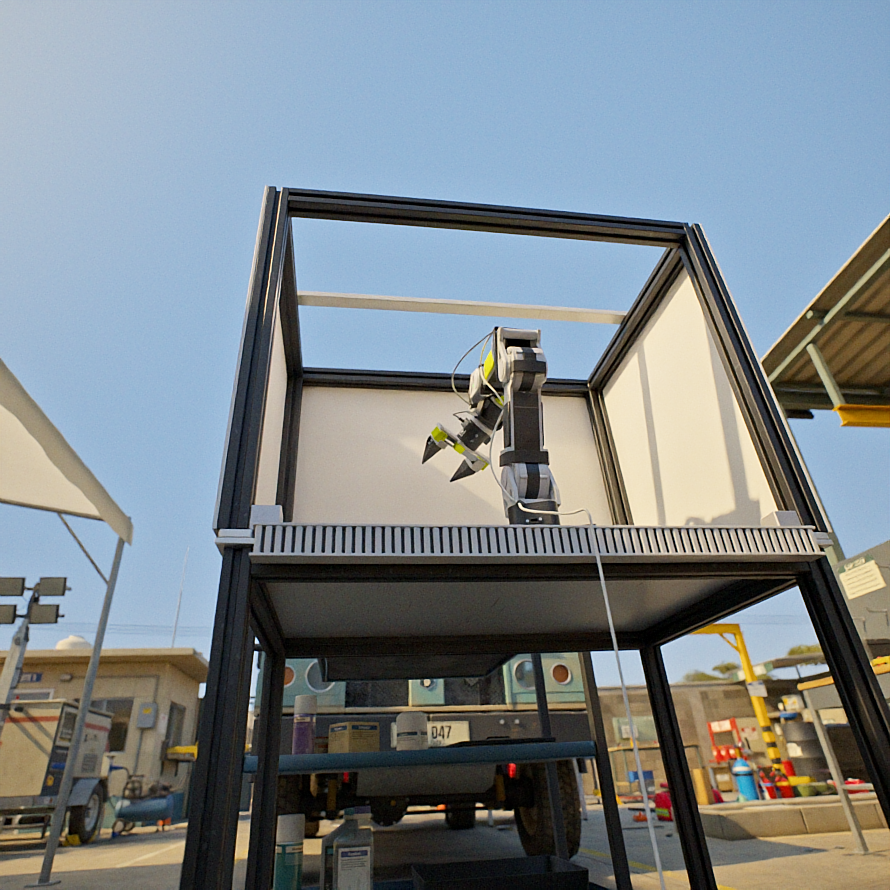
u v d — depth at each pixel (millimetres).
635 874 2862
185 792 11362
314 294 1365
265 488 1201
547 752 1418
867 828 4029
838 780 3271
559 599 1052
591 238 1204
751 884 2483
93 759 7263
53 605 6611
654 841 574
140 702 9838
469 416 1625
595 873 2952
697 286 1164
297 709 1494
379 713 3134
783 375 4772
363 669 1719
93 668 4163
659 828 4921
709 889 1092
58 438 3550
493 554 750
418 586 939
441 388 1643
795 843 3608
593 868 3106
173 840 6286
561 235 1194
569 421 1664
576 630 1289
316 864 3837
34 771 6110
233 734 643
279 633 1120
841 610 822
